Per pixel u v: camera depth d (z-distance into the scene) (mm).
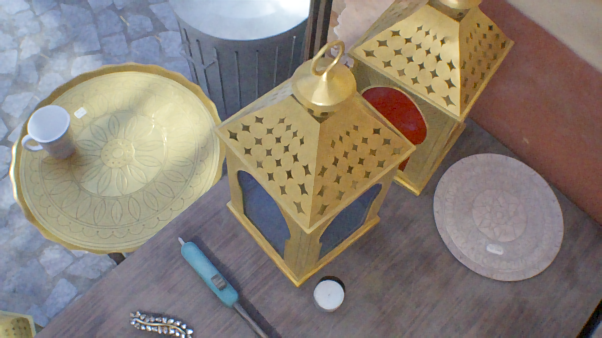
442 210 774
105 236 1140
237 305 681
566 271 736
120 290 710
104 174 1207
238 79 1488
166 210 1172
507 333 695
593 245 755
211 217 762
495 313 707
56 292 1525
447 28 585
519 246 751
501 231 761
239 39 1320
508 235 758
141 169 1215
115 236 1141
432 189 791
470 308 710
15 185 1173
